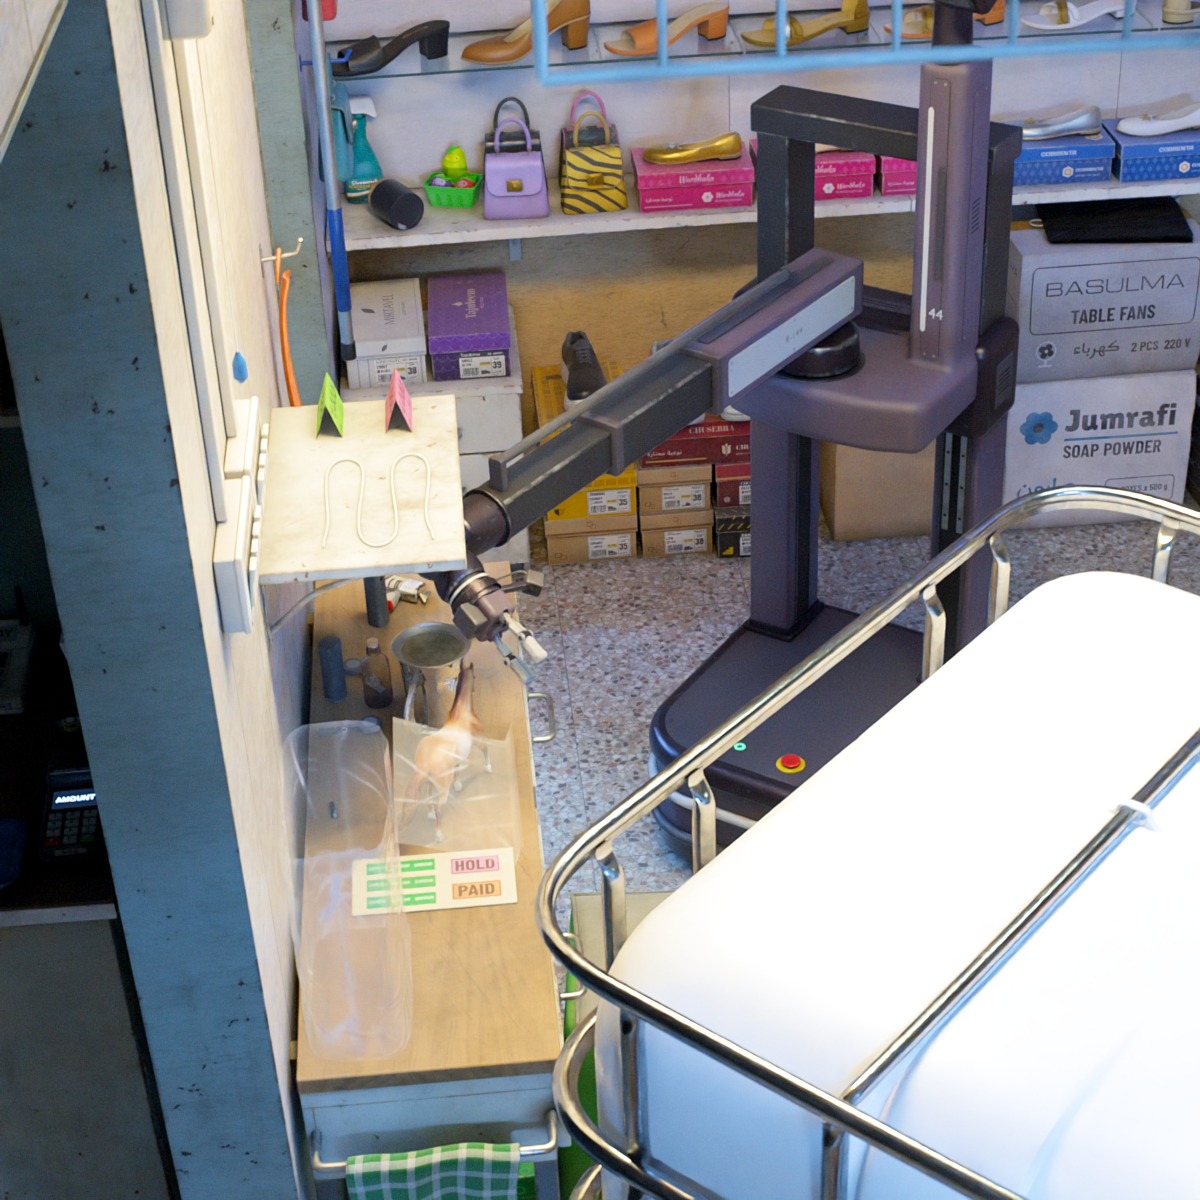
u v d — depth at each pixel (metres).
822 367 3.338
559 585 4.648
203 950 2.169
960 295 3.299
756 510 3.853
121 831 2.081
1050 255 4.431
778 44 0.898
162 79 1.916
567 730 4.202
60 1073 2.787
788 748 3.673
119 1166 2.885
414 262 4.690
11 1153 2.857
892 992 1.898
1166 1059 1.821
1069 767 2.162
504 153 4.369
